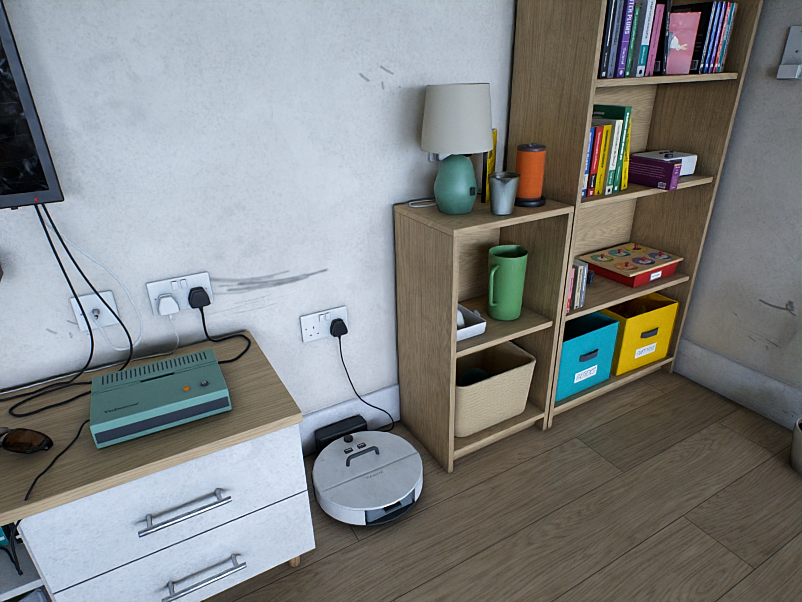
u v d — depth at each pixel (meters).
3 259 1.072
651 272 1.793
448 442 1.518
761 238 1.665
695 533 1.348
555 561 1.283
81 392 1.135
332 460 1.516
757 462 1.579
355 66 1.290
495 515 1.418
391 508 1.375
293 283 1.426
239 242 1.308
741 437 1.684
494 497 1.477
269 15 1.152
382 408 1.747
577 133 1.351
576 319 1.940
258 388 1.132
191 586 1.034
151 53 1.069
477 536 1.357
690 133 1.744
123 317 1.234
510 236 1.649
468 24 1.402
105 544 0.945
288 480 1.107
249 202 1.283
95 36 1.013
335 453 1.543
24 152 0.936
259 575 1.268
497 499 1.470
